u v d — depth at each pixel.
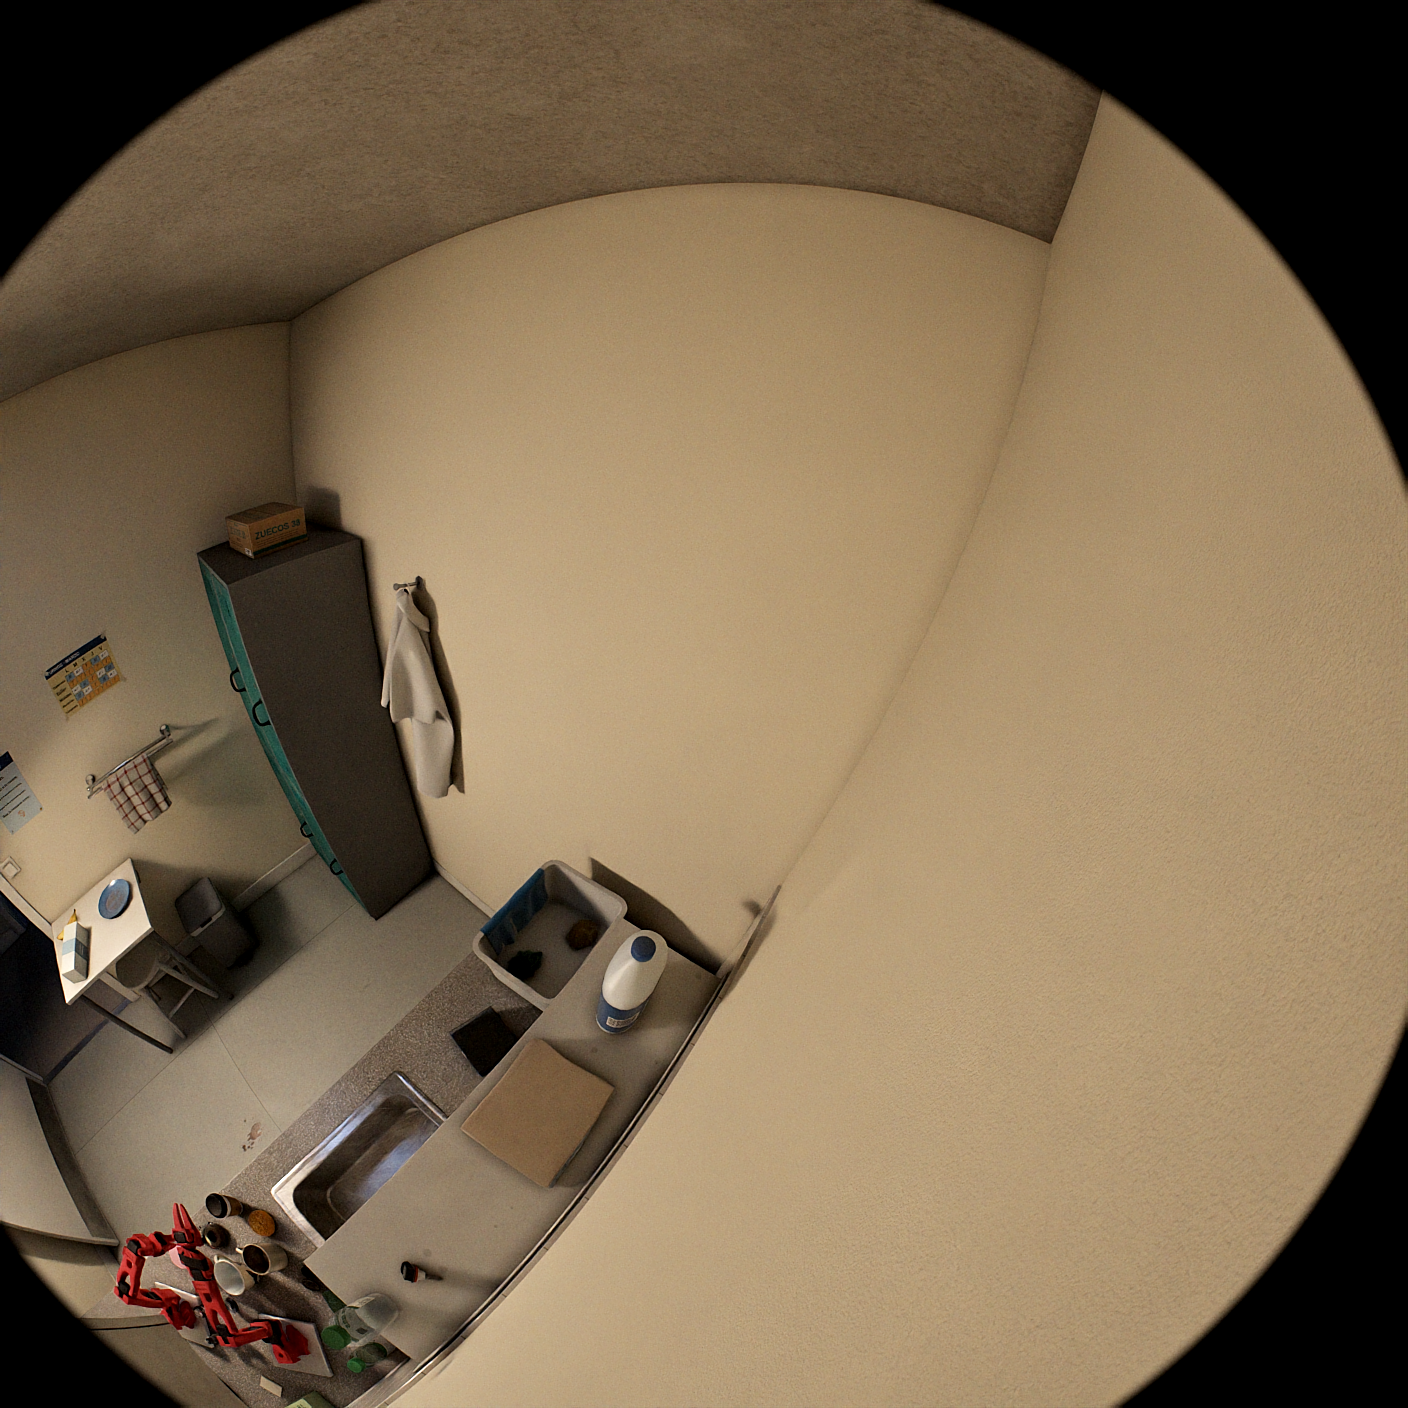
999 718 0.169
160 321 0.377
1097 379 0.110
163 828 1.307
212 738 1.440
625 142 0.234
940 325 0.332
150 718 1.135
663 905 1.256
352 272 0.594
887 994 0.145
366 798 1.692
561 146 0.240
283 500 1.291
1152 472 0.070
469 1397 0.082
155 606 1.005
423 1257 0.358
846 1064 0.138
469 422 0.770
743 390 0.513
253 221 0.210
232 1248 0.355
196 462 0.896
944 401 0.389
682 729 0.896
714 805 0.952
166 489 0.845
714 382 0.525
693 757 0.917
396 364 0.771
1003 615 0.215
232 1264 0.293
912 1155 0.069
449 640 1.181
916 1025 0.110
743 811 0.917
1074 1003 0.055
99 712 0.910
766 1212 0.103
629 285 0.481
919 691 0.421
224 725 1.477
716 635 0.751
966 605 0.339
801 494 0.558
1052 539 0.160
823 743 0.742
